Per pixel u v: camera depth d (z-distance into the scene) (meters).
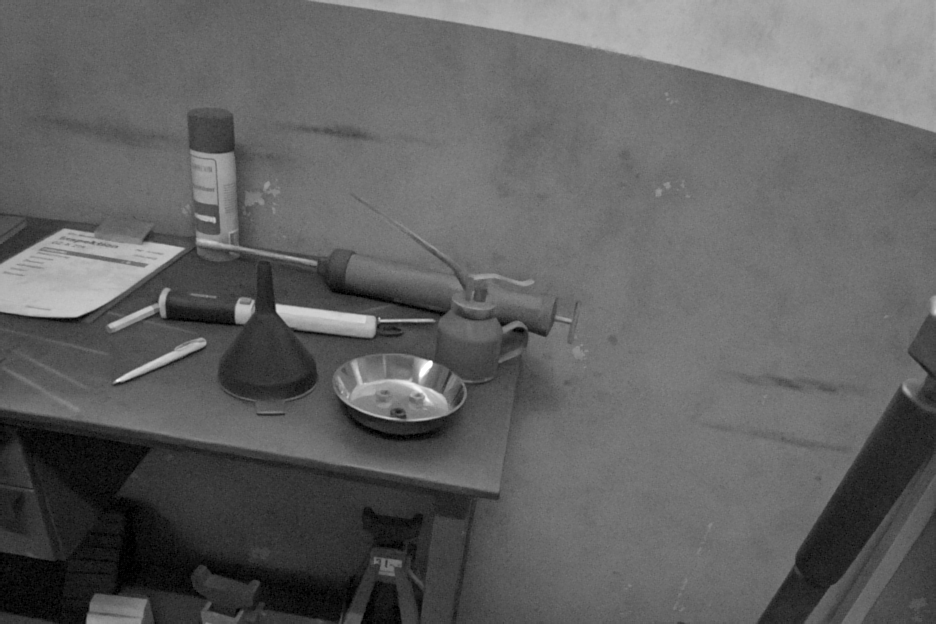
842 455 1.354
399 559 1.377
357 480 0.862
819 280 1.147
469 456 0.841
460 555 0.918
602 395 1.330
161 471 1.547
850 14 0.898
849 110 0.978
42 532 0.966
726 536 1.509
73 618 1.464
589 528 1.534
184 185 1.148
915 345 0.395
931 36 0.899
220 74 1.032
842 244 1.105
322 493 1.545
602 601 1.666
